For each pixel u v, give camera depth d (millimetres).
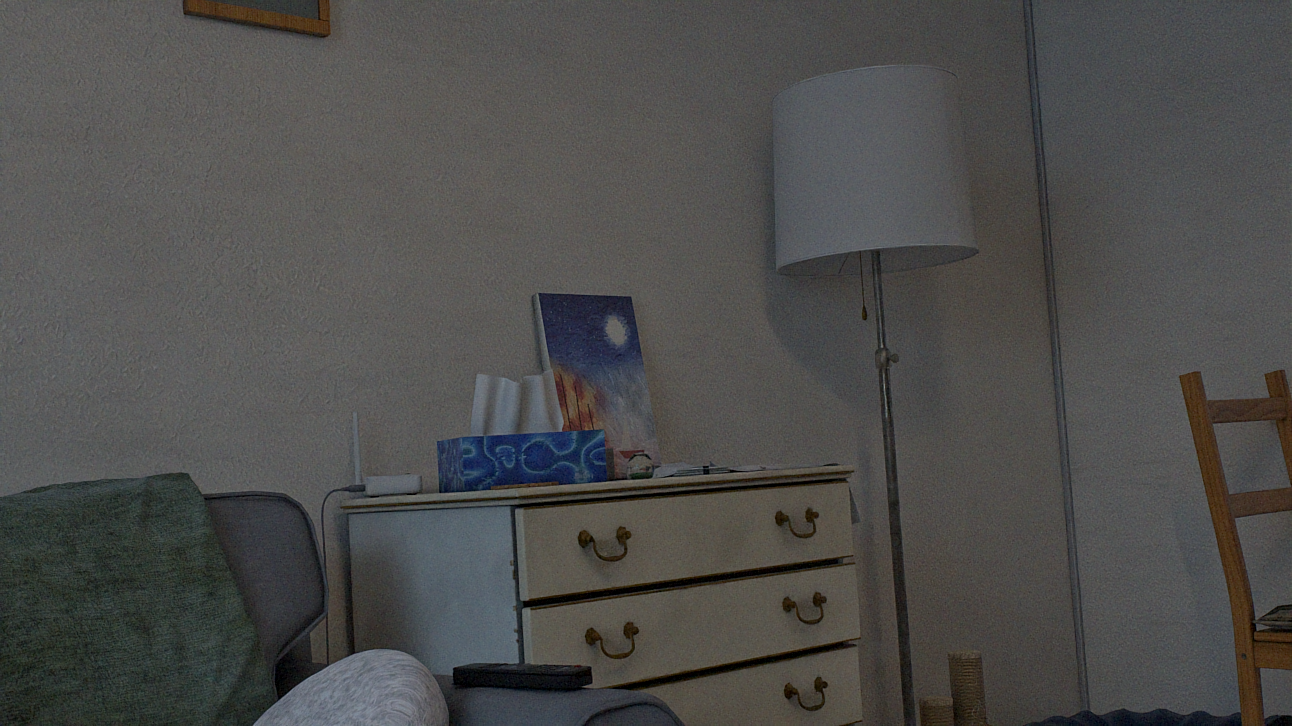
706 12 3099
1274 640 2958
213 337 2287
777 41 3242
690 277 2993
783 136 2961
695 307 2994
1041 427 3787
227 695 1793
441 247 2590
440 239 2590
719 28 3121
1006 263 3752
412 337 2532
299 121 2424
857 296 3342
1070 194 3830
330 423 2410
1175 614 3614
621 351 2796
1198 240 3575
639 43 2960
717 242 3055
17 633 1682
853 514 2563
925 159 2831
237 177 2340
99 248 2180
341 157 2471
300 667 2074
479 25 2693
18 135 2116
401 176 2548
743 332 3081
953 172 2865
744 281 3098
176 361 2243
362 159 2499
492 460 2267
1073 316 3822
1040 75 3896
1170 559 3624
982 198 3708
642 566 2189
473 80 2672
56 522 1795
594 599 2118
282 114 2405
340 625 2387
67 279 2143
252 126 2366
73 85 2177
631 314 2839
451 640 2170
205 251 2292
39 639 1694
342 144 2475
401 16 2580
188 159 2287
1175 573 3614
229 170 2332
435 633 2200
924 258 3142
